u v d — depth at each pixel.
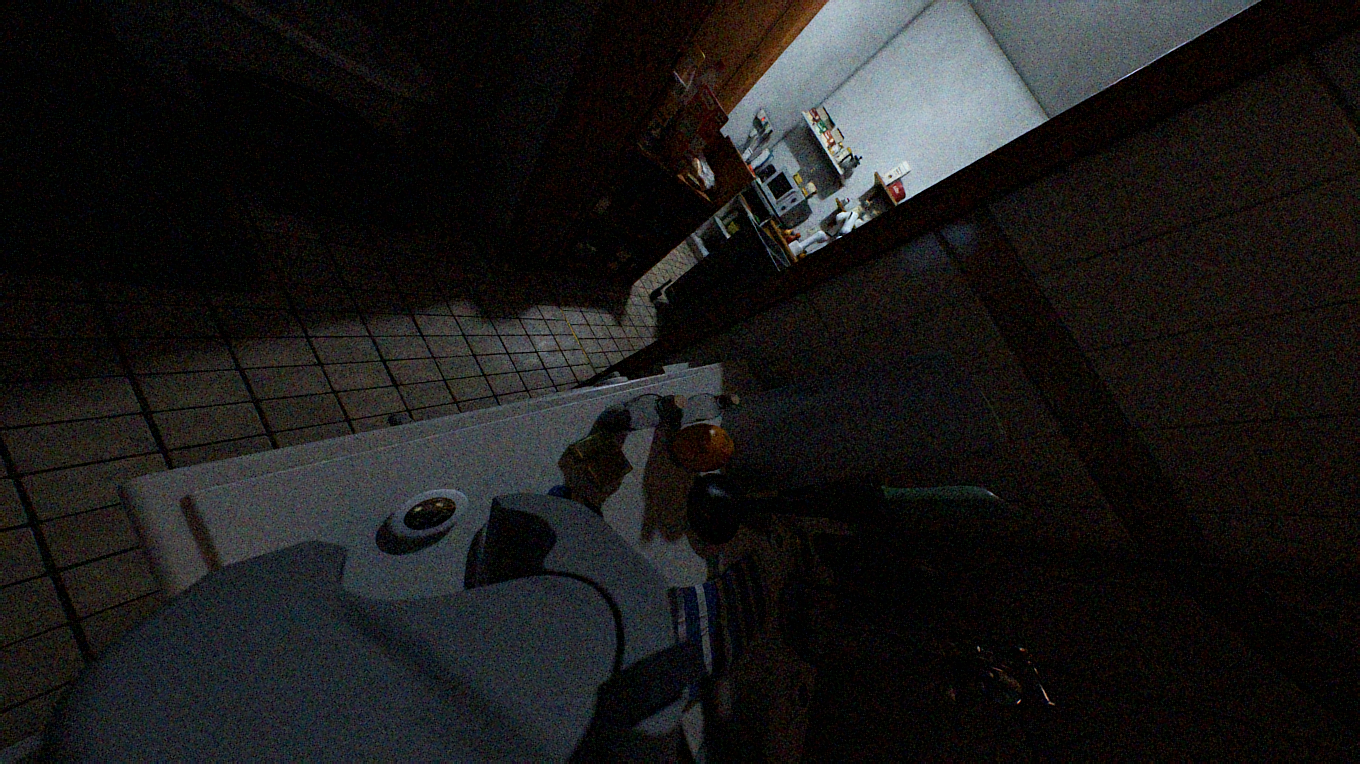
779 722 0.244
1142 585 0.328
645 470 0.260
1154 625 0.290
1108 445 0.347
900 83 1.901
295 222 0.737
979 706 0.272
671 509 0.261
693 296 1.688
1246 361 0.278
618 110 0.713
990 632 0.330
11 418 0.412
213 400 0.537
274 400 0.588
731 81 1.887
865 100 2.028
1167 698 0.242
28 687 0.355
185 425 0.506
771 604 0.301
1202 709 0.231
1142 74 0.254
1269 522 0.296
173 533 0.100
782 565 0.346
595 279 1.526
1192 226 0.274
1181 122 0.263
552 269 1.327
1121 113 0.265
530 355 1.052
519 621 0.052
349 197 0.800
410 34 0.810
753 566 0.297
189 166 0.639
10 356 0.430
